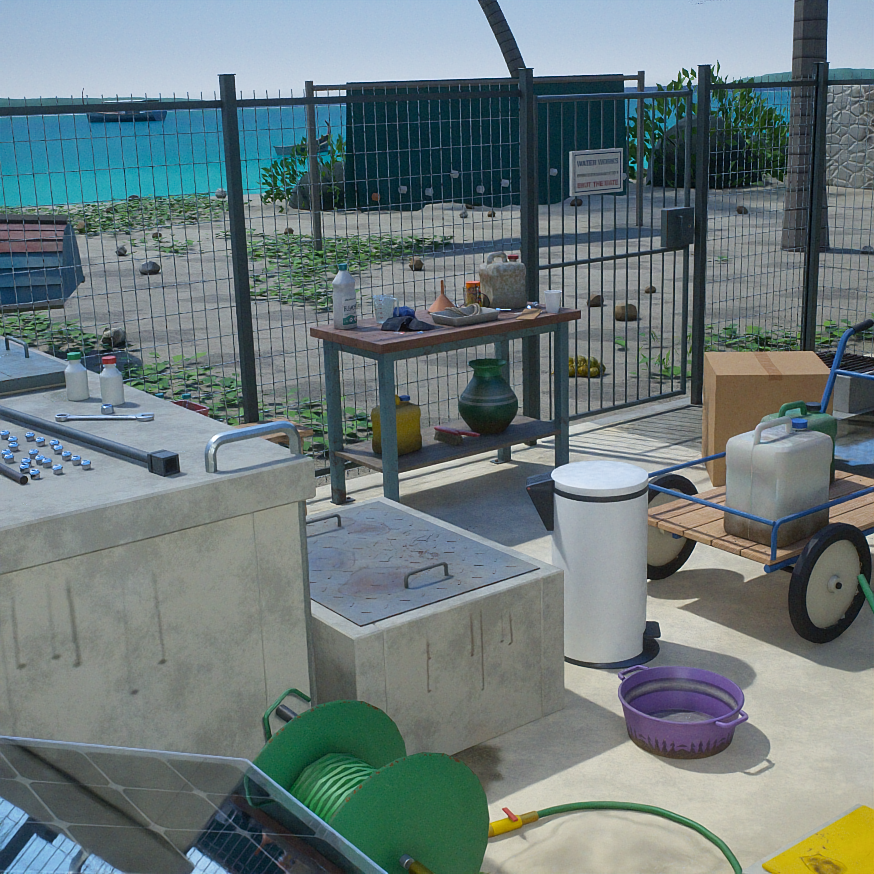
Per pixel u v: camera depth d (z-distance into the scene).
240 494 2.807
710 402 5.773
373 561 3.681
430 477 5.972
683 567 4.757
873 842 2.645
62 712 2.681
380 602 3.382
